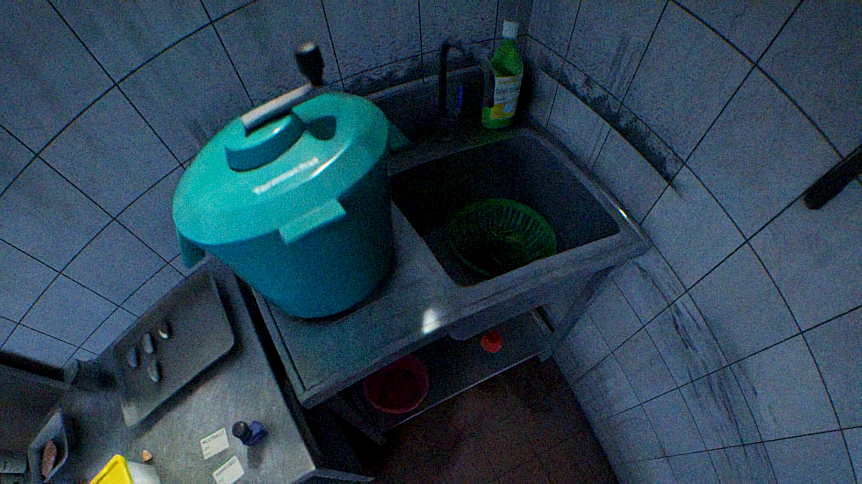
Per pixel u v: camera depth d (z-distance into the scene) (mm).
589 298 816
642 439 1033
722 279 457
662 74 277
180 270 687
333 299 521
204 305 627
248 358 616
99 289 563
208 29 232
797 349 374
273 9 243
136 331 623
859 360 271
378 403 1167
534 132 576
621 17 246
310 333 595
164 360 630
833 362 316
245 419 613
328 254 401
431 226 820
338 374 582
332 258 414
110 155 327
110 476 522
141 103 282
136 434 633
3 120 173
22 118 188
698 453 783
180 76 278
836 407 340
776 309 379
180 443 623
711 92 241
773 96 181
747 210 326
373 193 355
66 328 578
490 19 351
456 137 588
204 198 299
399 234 589
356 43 349
